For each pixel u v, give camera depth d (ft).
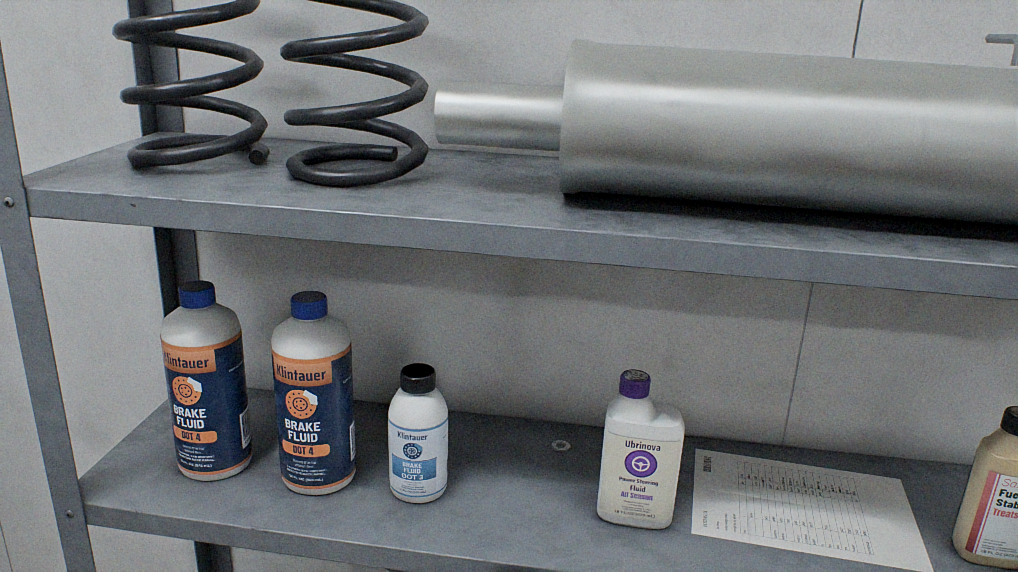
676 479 2.831
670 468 2.786
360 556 2.789
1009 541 2.687
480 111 2.422
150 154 2.646
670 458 2.771
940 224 2.466
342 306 3.557
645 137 2.274
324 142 3.264
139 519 2.885
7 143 2.418
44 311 2.616
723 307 3.298
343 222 2.356
